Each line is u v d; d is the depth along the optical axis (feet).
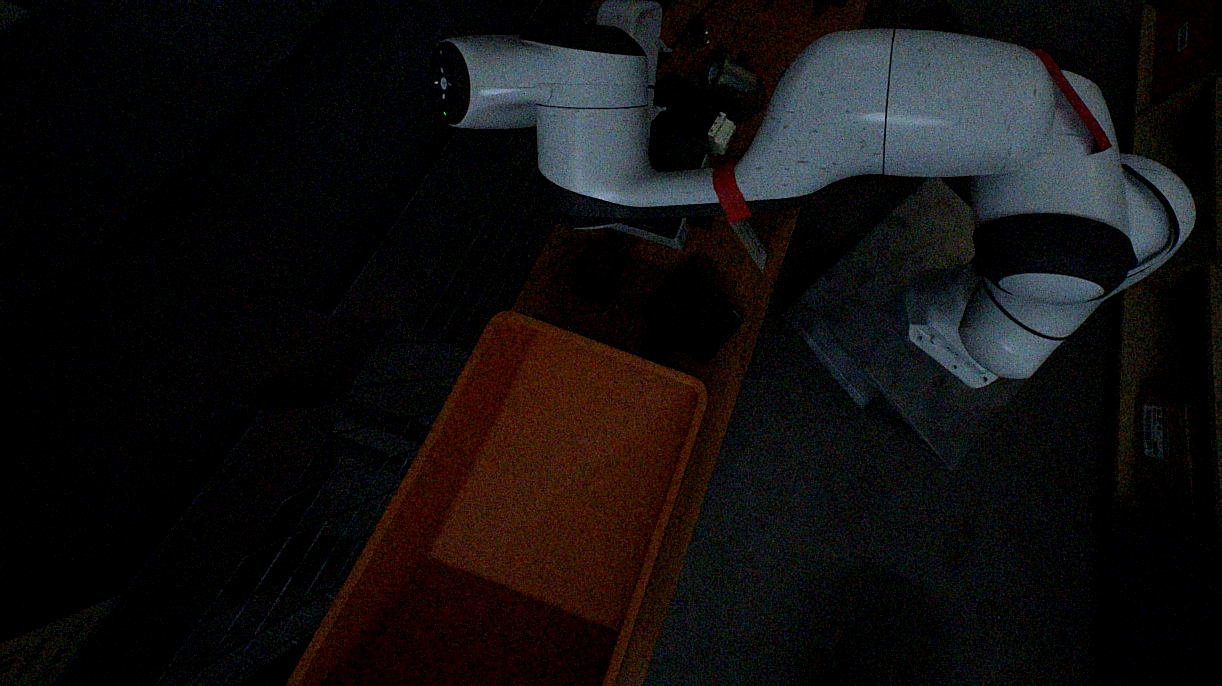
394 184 1.719
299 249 1.477
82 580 1.312
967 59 1.073
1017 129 1.049
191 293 1.269
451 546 2.206
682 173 1.421
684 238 2.677
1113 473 4.962
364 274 1.620
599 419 2.397
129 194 1.033
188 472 1.433
